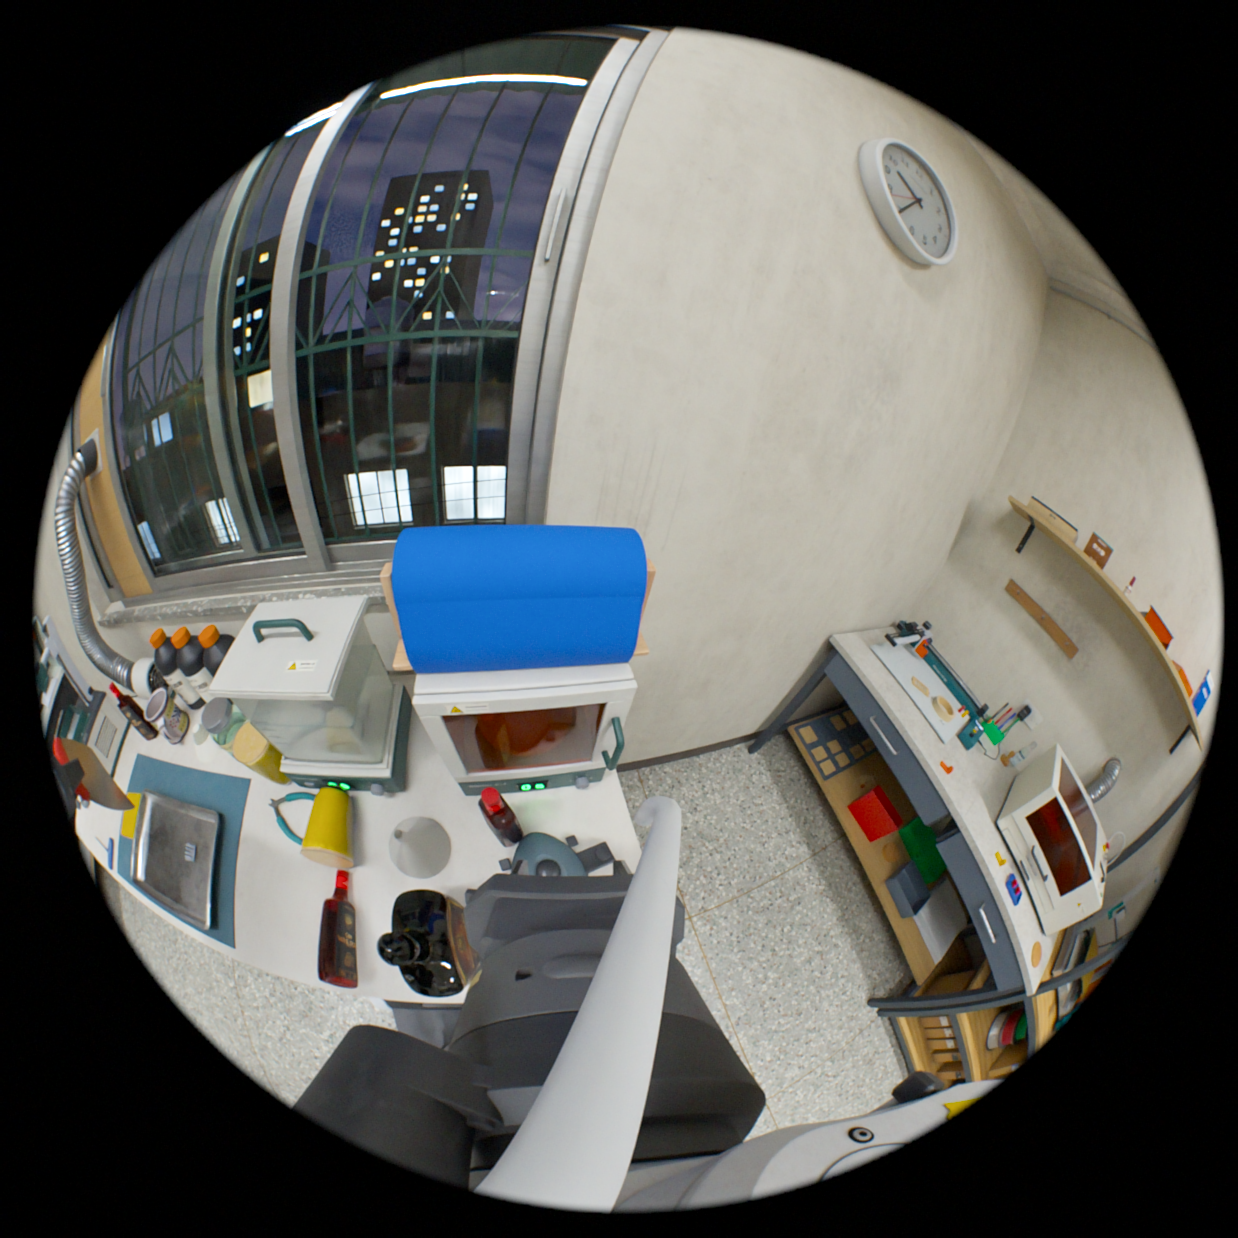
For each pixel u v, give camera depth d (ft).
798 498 1.948
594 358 1.136
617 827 1.525
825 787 3.681
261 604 0.969
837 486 1.957
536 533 0.938
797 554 2.311
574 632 1.009
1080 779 1.146
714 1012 1.881
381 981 0.608
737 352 1.230
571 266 0.865
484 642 0.926
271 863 0.751
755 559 2.222
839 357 1.295
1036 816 1.335
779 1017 1.752
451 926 0.726
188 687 0.936
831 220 0.680
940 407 1.615
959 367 1.350
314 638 0.953
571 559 0.936
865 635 3.453
